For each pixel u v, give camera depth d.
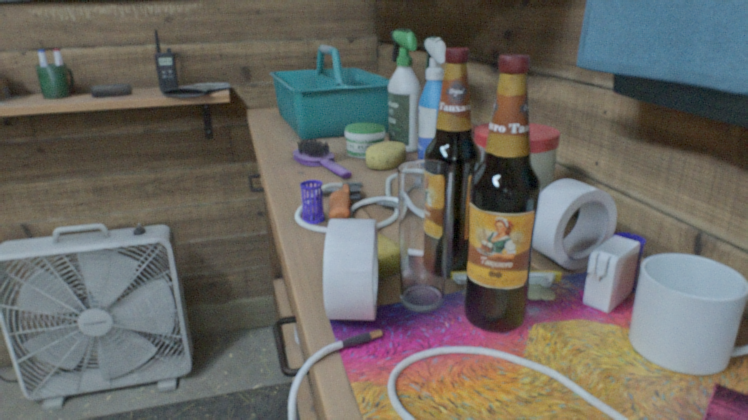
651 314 0.480
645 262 0.508
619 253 0.559
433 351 0.505
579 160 0.819
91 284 1.658
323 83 1.548
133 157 1.755
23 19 1.538
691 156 0.613
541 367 0.476
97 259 1.628
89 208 1.771
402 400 0.450
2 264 1.601
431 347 0.521
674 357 0.471
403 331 0.547
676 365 0.472
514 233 0.491
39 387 1.669
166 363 1.849
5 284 1.606
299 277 0.660
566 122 0.842
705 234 0.610
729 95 0.499
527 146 0.480
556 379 0.466
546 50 0.873
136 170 1.772
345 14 1.785
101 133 1.704
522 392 0.455
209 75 1.734
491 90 1.073
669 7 0.498
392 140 1.221
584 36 0.613
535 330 0.542
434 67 1.025
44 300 1.625
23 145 1.651
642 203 0.706
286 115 1.476
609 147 0.750
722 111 0.508
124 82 1.672
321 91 1.288
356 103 1.329
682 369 0.471
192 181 1.835
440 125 0.597
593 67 0.601
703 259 0.512
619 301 0.586
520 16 0.938
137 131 1.733
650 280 0.478
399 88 1.163
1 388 1.778
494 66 1.055
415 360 0.496
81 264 1.574
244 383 1.803
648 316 0.484
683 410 0.432
